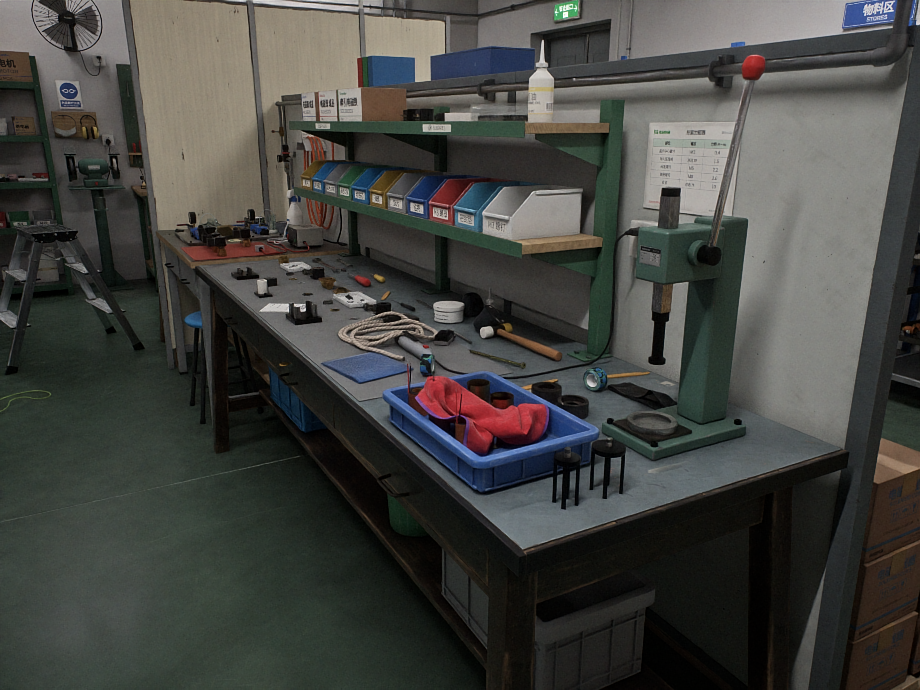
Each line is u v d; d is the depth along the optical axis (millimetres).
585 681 1482
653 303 1284
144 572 2331
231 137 4081
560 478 1209
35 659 1966
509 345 1934
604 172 1713
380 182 2422
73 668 1932
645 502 1134
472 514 1102
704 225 1276
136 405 3694
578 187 1848
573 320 1941
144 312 5493
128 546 2473
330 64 4243
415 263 2752
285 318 2189
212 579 2293
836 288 1337
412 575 1902
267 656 1965
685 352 1374
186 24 3842
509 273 2186
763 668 1489
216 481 2913
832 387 1371
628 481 1200
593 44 6409
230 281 2696
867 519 1479
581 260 1756
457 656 1963
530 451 1162
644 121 1696
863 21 4152
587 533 1051
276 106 4156
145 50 3782
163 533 2549
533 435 1303
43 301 5814
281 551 2439
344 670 1914
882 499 1473
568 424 1295
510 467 1166
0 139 5548
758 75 1153
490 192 1961
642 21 5615
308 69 4191
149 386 3959
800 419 1440
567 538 1039
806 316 1397
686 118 1586
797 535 1486
